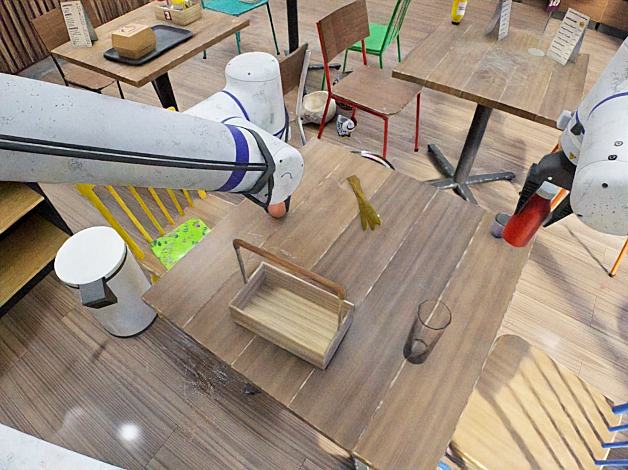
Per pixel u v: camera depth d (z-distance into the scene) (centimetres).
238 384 148.2
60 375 149.6
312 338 79.3
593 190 37.6
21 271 172.2
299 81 169.0
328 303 81.0
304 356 75.3
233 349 78.6
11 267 173.7
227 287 87.9
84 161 35.9
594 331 158.6
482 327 80.8
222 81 290.3
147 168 42.0
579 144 51.7
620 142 37.0
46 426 136.7
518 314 164.9
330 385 73.8
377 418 69.8
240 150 52.8
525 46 164.7
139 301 151.2
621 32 346.8
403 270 90.1
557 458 89.8
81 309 168.9
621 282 173.8
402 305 84.4
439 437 67.4
